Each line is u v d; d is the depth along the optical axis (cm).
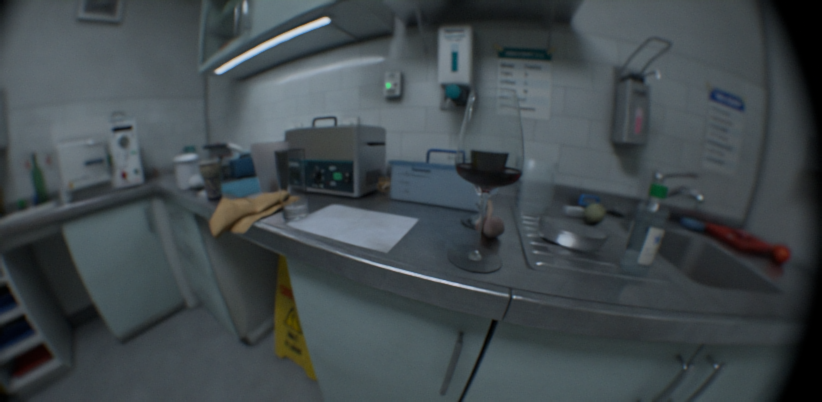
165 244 100.8
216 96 140.2
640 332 16.5
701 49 26.4
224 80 132.2
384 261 31.9
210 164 56.3
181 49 116.4
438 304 28.4
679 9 26.0
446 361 35.5
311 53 95.1
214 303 93.4
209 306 102.4
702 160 36.5
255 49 78.7
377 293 37.8
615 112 49.9
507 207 58.9
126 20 71.0
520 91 63.8
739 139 25.1
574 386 25.4
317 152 64.0
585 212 47.6
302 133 64.5
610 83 48.9
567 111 58.7
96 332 69.5
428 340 35.9
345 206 56.6
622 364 20.9
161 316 99.8
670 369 16.4
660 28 33.2
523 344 28.2
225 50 79.8
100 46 62.7
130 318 77.4
